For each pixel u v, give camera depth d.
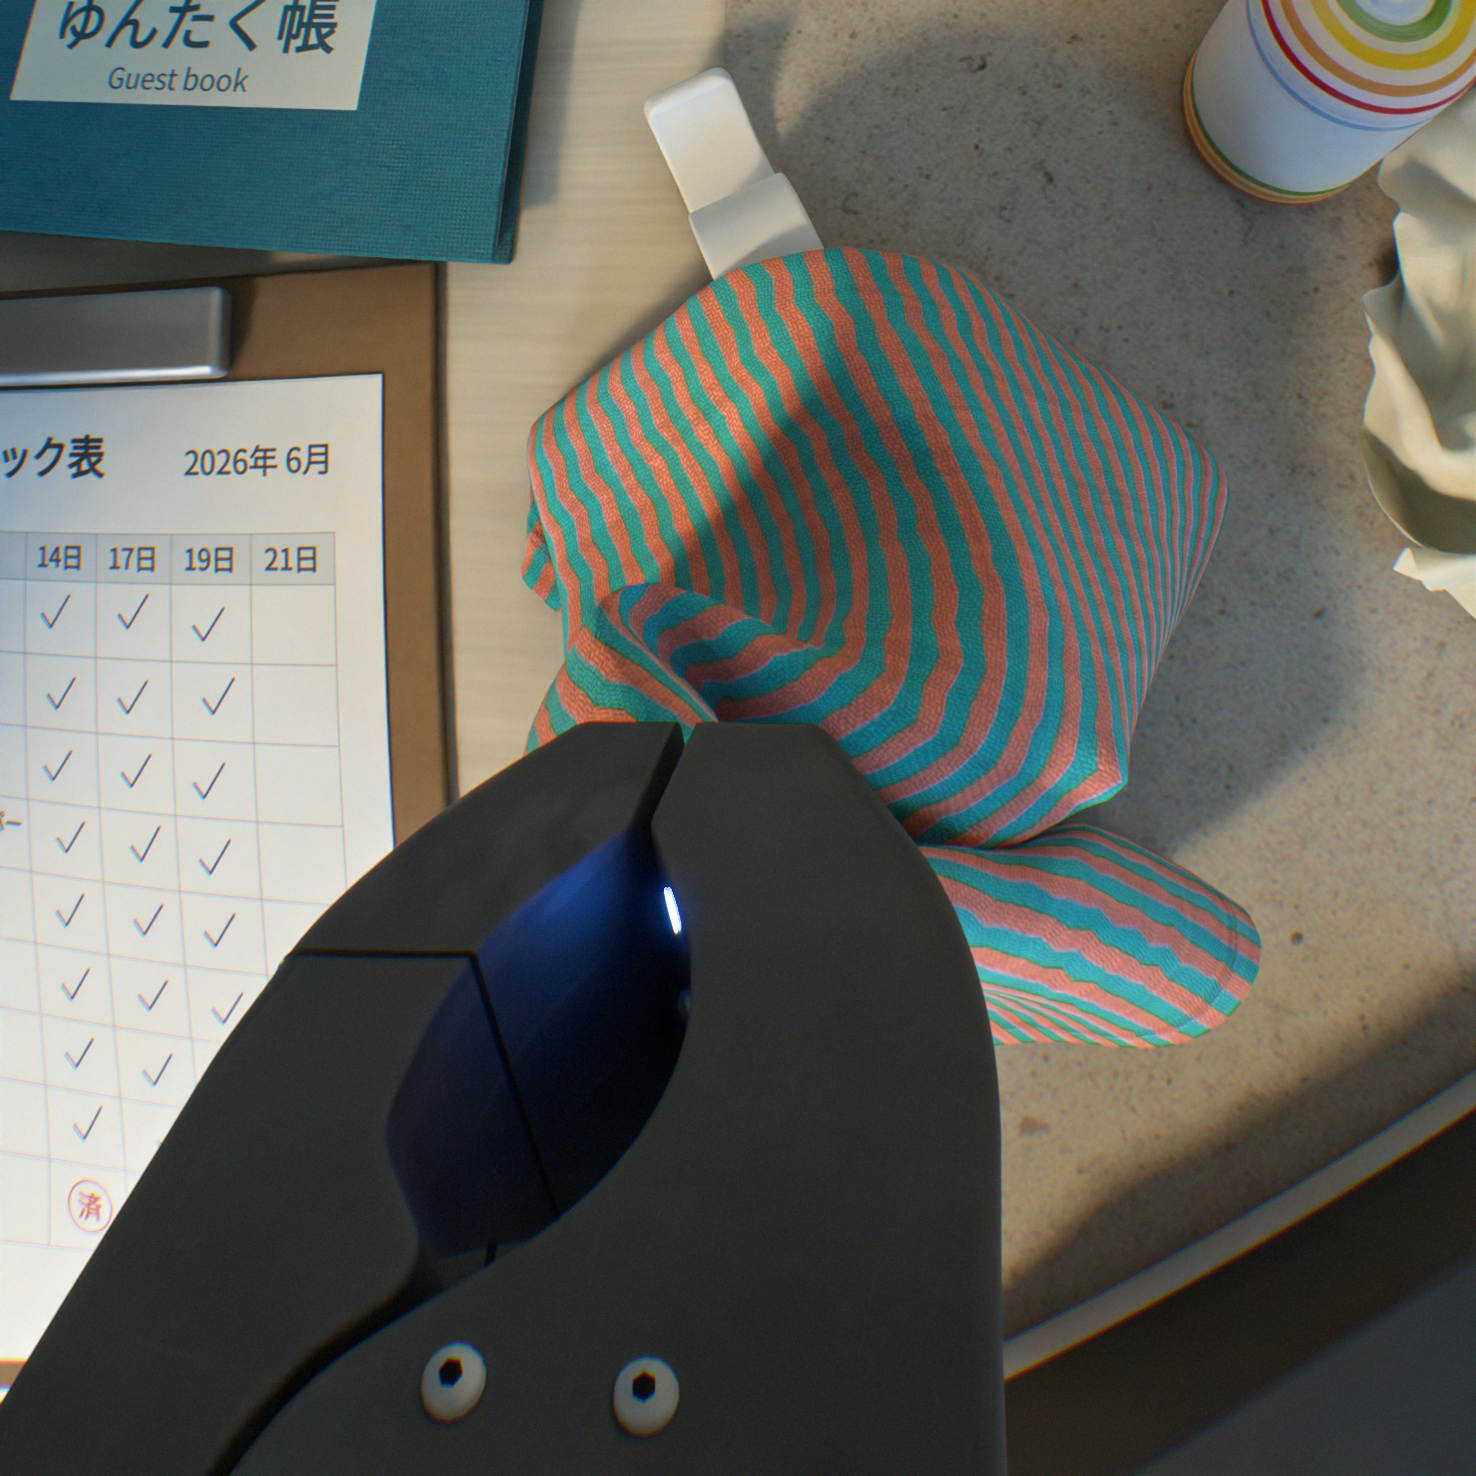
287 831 0.272
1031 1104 0.238
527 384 0.311
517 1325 0.057
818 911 0.096
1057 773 0.183
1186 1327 0.193
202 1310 0.057
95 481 0.307
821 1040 0.080
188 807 0.276
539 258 0.323
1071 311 0.302
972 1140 0.069
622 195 0.326
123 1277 0.059
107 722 0.285
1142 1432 0.175
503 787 0.121
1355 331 0.292
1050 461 0.233
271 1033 0.081
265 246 0.314
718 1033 0.081
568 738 0.133
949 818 0.182
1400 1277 0.178
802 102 0.328
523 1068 0.097
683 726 0.158
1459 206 0.298
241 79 0.330
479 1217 0.084
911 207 0.315
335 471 0.303
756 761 0.125
